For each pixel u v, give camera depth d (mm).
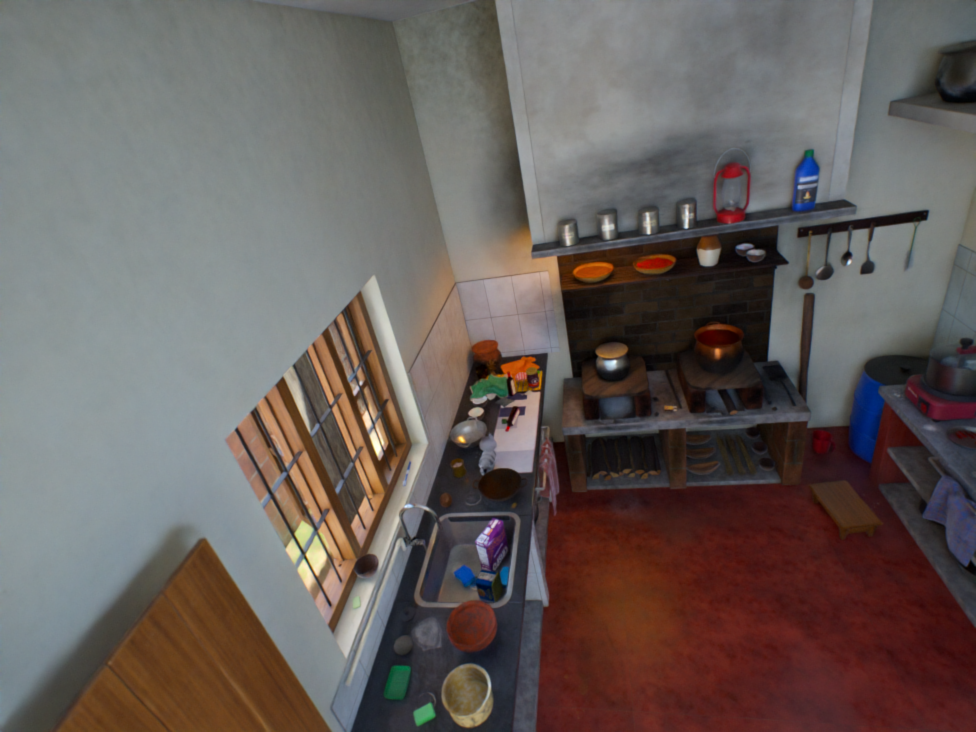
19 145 952
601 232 2629
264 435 2173
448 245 3584
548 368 3971
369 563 2200
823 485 3254
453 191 3390
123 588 1068
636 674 2630
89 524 1011
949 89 2418
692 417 3299
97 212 1087
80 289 1036
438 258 3387
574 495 3765
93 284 1064
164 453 1192
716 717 2403
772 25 2186
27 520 907
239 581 1386
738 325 3560
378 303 2472
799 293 3397
